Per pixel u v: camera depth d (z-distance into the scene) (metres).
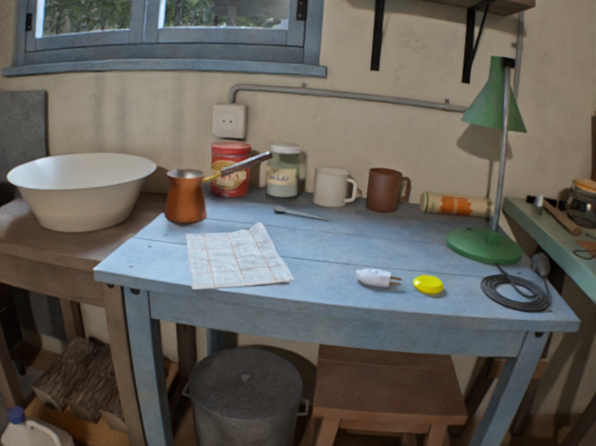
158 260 0.696
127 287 0.683
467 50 1.010
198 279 0.643
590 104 0.997
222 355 1.127
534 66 0.995
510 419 0.679
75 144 1.225
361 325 0.654
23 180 0.941
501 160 0.778
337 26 1.040
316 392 0.834
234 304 0.670
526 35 0.973
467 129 1.076
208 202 1.010
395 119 1.094
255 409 0.939
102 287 0.817
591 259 0.683
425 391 0.843
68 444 0.893
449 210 1.030
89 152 1.227
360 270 0.718
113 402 1.072
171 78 1.131
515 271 0.744
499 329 0.588
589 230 0.855
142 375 0.741
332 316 0.613
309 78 1.090
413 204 1.120
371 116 1.100
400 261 0.763
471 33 0.994
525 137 1.058
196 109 1.150
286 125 1.135
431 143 1.100
